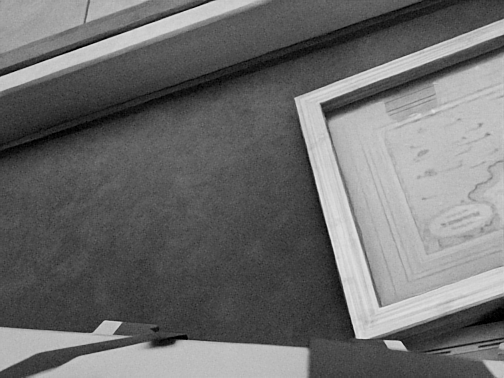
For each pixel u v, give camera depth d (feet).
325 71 2.322
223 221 2.018
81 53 2.475
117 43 2.443
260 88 2.370
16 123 2.562
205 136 2.294
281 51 2.709
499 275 1.552
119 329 0.626
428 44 2.249
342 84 2.143
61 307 1.994
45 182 2.398
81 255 2.108
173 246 2.015
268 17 2.375
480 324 1.566
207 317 1.812
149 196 2.187
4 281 2.138
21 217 2.314
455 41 2.111
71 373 0.168
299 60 2.404
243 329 1.753
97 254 2.090
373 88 2.113
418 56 2.119
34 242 2.213
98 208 2.224
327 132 2.026
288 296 1.776
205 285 1.884
